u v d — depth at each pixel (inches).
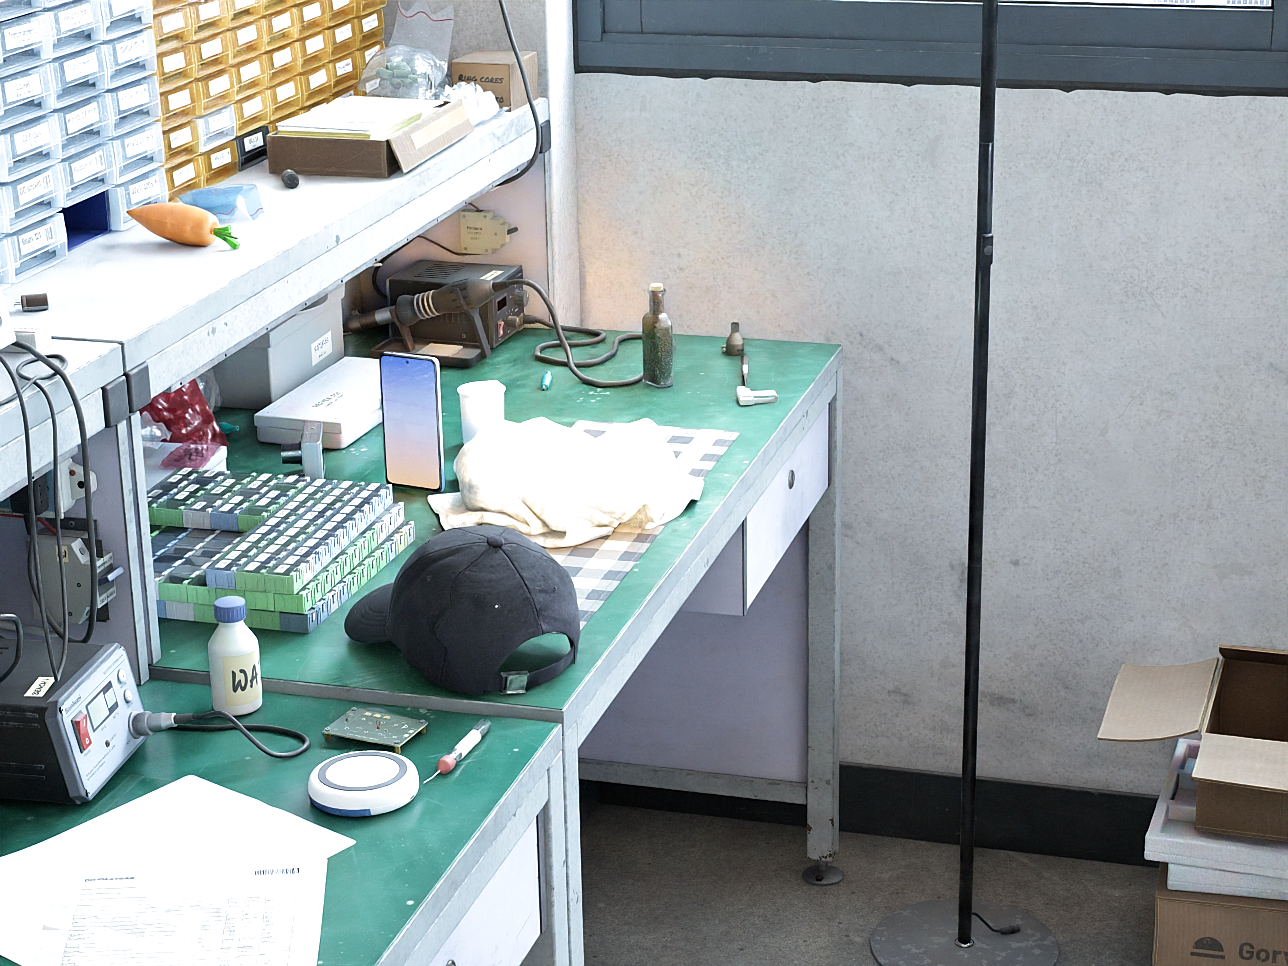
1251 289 131.78
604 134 139.18
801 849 146.70
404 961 75.57
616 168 139.63
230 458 117.08
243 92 126.77
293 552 98.44
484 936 83.61
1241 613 137.73
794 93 135.34
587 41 137.85
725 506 110.70
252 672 90.05
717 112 136.92
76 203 105.75
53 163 99.49
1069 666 141.63
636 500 105.36
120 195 105.86
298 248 103.75
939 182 134.67
